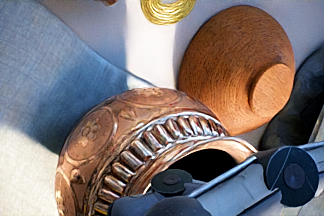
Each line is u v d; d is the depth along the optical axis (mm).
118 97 379
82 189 353
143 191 323
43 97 417
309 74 573
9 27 381
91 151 354
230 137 350
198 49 472
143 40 452
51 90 419
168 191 190
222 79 467
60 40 407
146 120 357
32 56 399
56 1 395
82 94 436
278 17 534
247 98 475
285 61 488
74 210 360
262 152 167
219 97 473
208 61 468
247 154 373
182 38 475
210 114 389
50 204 458
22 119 414
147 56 460
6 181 425
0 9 372
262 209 153
